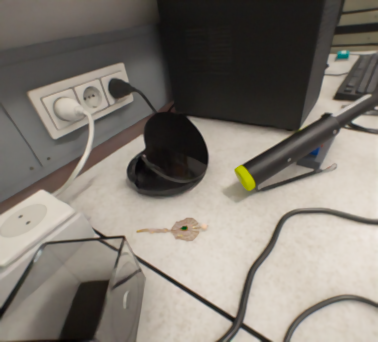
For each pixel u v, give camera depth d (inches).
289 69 14.63
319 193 11.64
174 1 16.78
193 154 13.24
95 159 20.59
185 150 12.92
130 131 23.41
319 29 12.62
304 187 12.16
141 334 7.48
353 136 15.65
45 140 13.98
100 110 16.41
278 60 14.73
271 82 15.79
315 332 6.89
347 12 41.79
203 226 10.54
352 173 12.55
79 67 14.66
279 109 16.53
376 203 10.61
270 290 8.07
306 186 12.20
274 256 9.12
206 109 20.71
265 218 10.78
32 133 13.26
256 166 10.99
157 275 9.14
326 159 13.92
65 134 14.96
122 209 12.71
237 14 14.68
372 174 12.27
